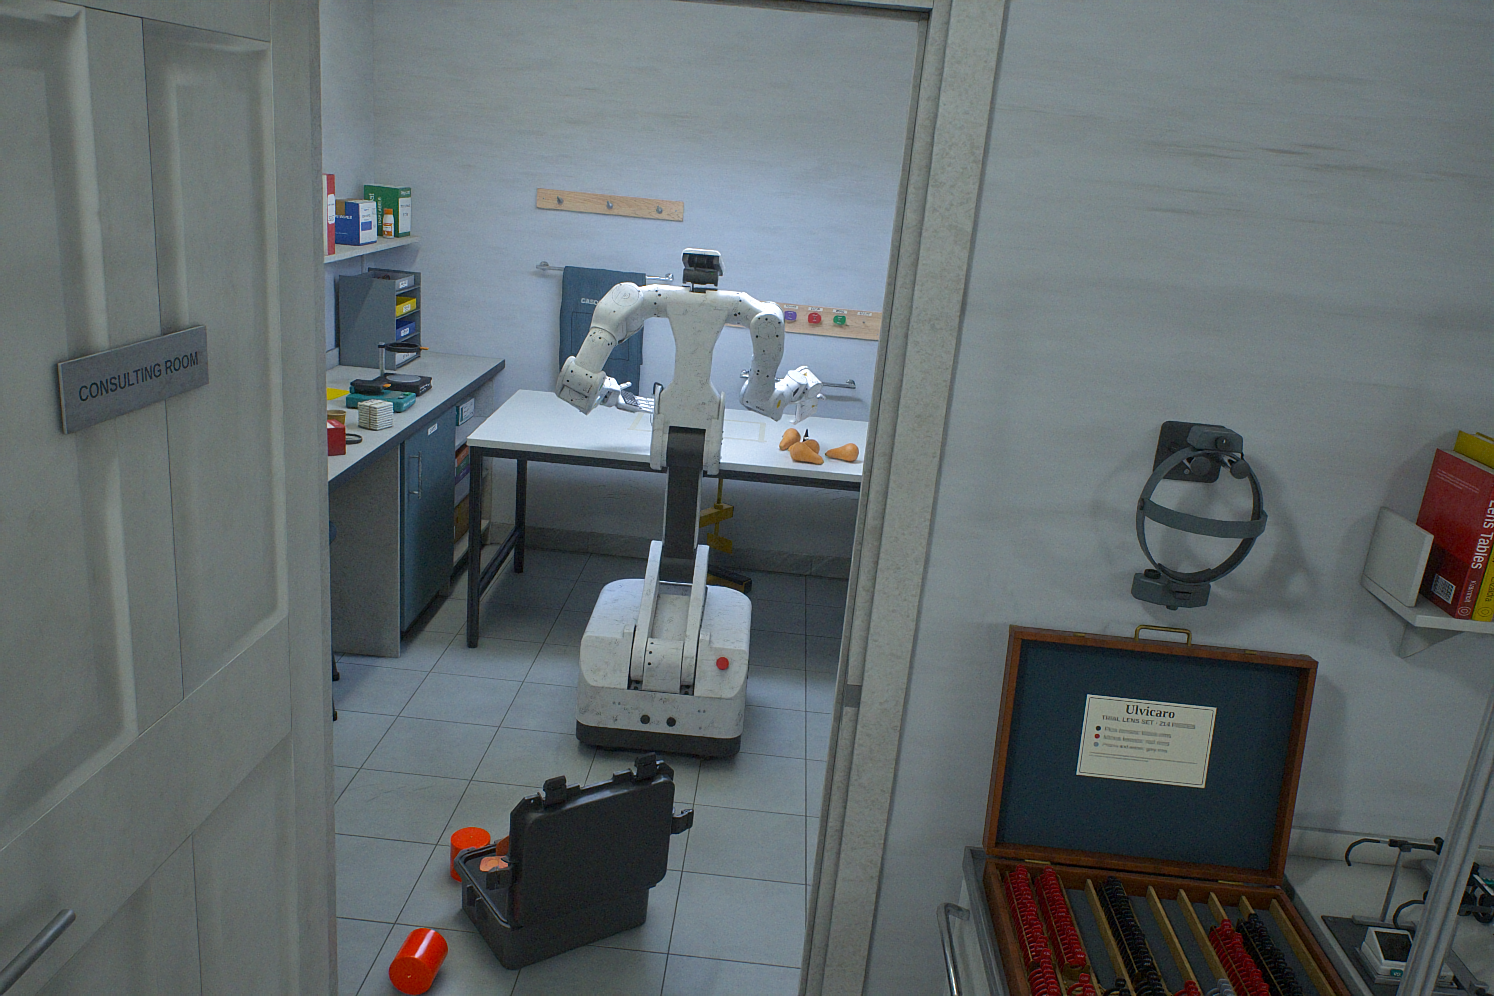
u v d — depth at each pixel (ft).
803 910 9.685
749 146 15.633
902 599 6.006
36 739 3.991
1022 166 5.398
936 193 5.404
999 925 5.466
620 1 15.186
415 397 13.497
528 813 8.147
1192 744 5.900
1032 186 5.422
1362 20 5.141
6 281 3.601
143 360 4.324
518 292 16.379
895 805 6.421
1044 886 5.703
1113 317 5.579
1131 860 5.926
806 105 15.441
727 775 11.647
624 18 15.244
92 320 4.066
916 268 5.561
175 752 4.891
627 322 11.678
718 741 11.644
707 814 10.939
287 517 5.696
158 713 4.728
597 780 11.339
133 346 4.252
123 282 4.177
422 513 13.673
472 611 13.817
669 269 16.172
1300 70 5.214
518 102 15.626
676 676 11.488
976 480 5.852
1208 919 5.750
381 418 12.310
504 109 15.662
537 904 8.375
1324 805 6.281
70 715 4.166
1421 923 3.634
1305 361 5.591
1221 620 6.002
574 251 16.169
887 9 5.368
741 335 16.389
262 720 5.672
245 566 5.352
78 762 4.280
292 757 6.072
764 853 10.417
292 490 5.718
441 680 13.064
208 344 4.819
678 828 8.999
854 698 6.244
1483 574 5.301
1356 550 5.853
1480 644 5.965
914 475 5.808
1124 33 5.209
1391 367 5.578
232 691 5.333
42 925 4.117
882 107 15.397
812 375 13.305
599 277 15.974
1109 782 5.942
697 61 15.352
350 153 15.111
